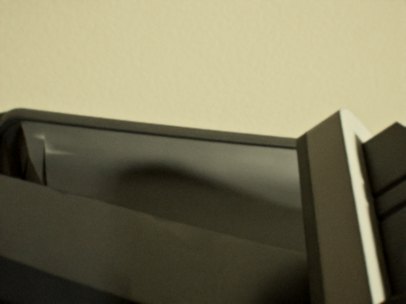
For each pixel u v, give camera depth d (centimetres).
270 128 13.6
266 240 12.3
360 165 10.7
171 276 11.0
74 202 11.7
